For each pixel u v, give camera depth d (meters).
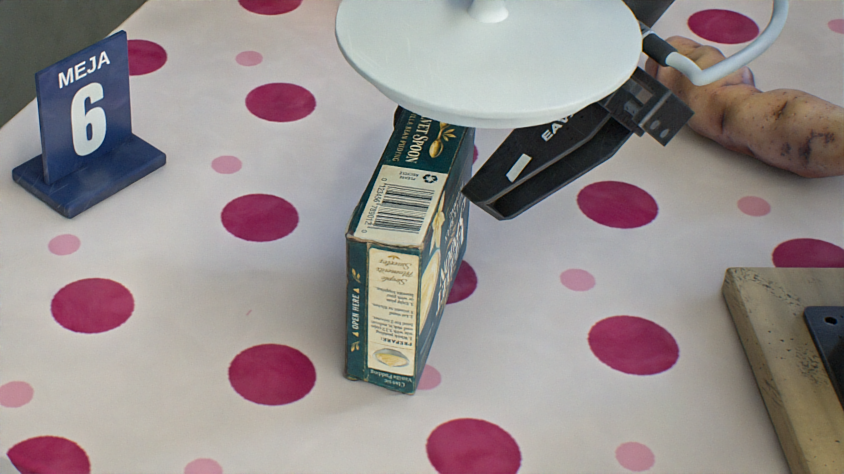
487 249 0.822
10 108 1.778
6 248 0.825
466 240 0.812
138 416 0.728
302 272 0.808
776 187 0.862
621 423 0.724
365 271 0.704
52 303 0.790
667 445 0.713
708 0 1.017
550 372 0.750
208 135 0.904
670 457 0.707
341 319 0.779
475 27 0.638
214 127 0.910
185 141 0.900
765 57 0.964
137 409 0.732
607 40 0.636
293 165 0.881
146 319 0.780
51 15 1.800
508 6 0.650
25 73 1.786
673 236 0.829
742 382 0.744
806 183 0.865
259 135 0.904
